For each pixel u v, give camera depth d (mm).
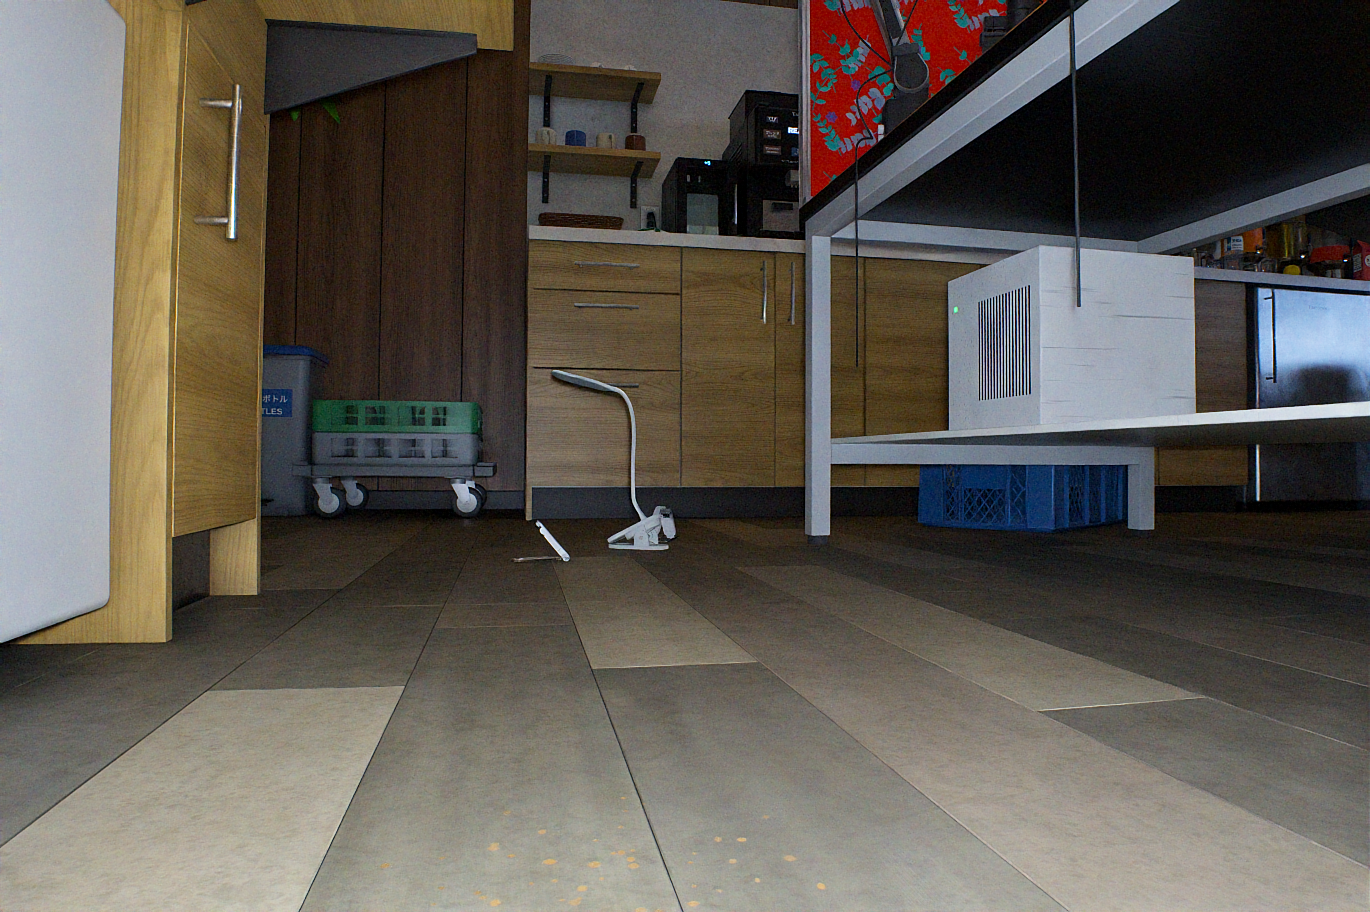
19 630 658
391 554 1695
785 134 3020
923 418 2977
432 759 530
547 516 2796
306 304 3220
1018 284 1480
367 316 3262
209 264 969
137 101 852
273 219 3200
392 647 850
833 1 2041
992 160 1582
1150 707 643
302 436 2848
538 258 2733
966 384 1650
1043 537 2147
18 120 643
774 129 3013
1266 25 1056
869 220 1993
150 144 854
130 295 849
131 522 847
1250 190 1715
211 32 949
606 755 542
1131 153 1528
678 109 3499
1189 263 1481
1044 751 547
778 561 1620
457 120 3336
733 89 3544
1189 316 1479
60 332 718
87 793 458
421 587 1257
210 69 951
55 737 550
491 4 1125
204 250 952
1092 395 1436
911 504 3039
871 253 2913
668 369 2808
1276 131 1402
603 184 3436
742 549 1841
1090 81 1239
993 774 507
